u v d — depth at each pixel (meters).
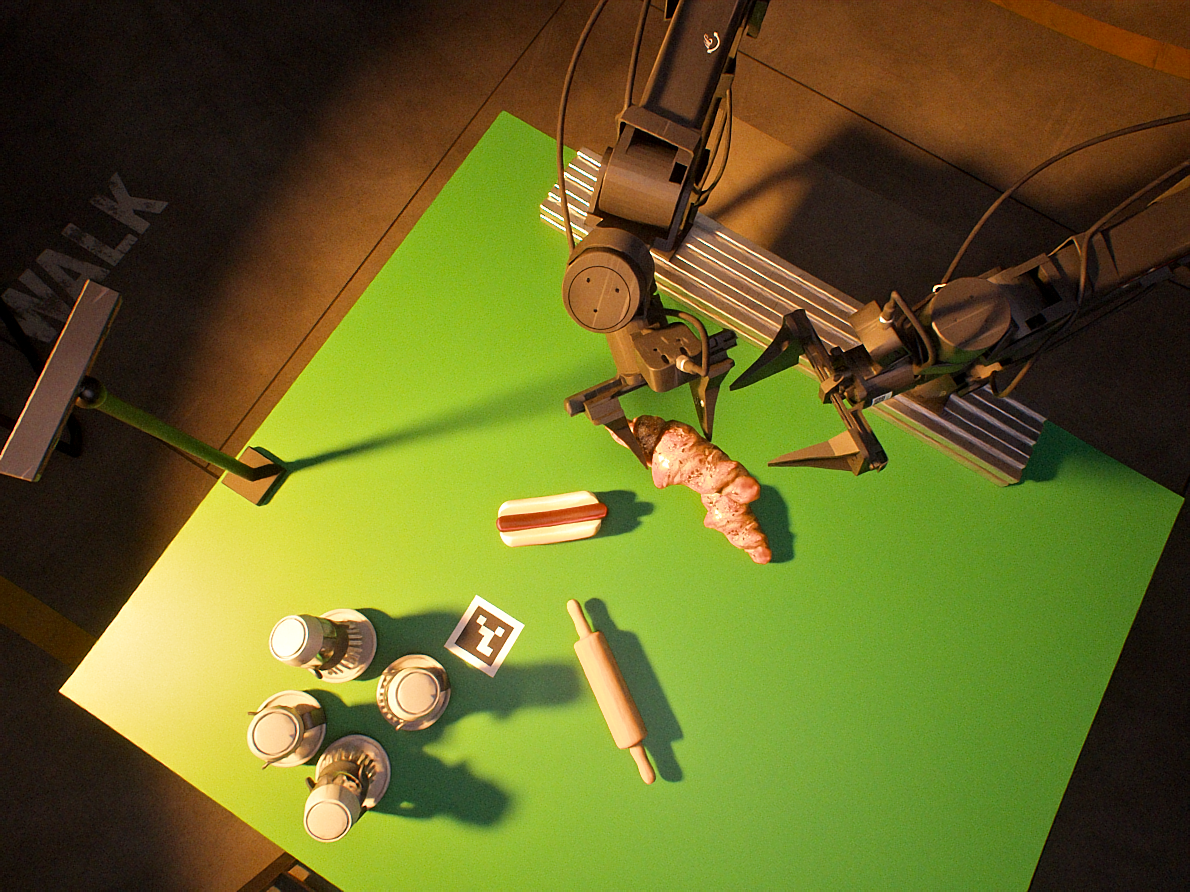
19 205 1.858
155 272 1.830
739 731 0.900
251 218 1.877
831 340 0.988
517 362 1.005
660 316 0.607
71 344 0.570
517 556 0.940
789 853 0.869
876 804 0.887
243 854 1.524
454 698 0.896
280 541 0.932
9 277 1.811
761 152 1.988
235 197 1.889
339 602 0.917
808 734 0.903
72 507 1.682
